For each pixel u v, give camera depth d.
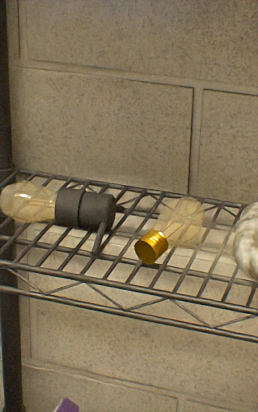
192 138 0.944
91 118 0.970
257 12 0.862
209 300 0.748
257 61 0.882
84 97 0.962
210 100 0.916
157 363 1.081
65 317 1.098
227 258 0.991
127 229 1.014
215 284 1.007
